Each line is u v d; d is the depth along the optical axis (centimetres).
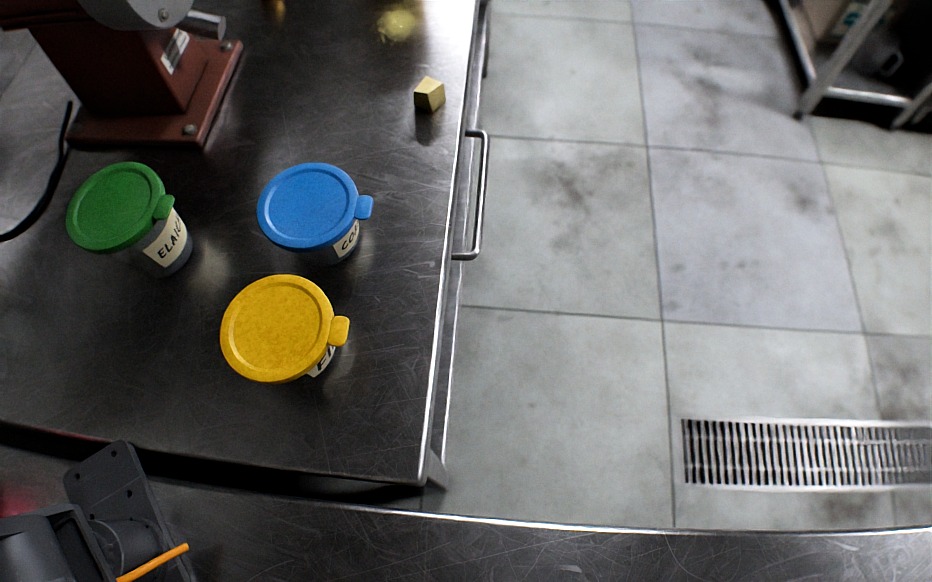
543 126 167.2
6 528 27.6
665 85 175.2
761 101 172.5
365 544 40.3
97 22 47.2
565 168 159.9
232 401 45.3
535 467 121.9
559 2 194.4
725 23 190.2
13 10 42.3
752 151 162.8
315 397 45.5
